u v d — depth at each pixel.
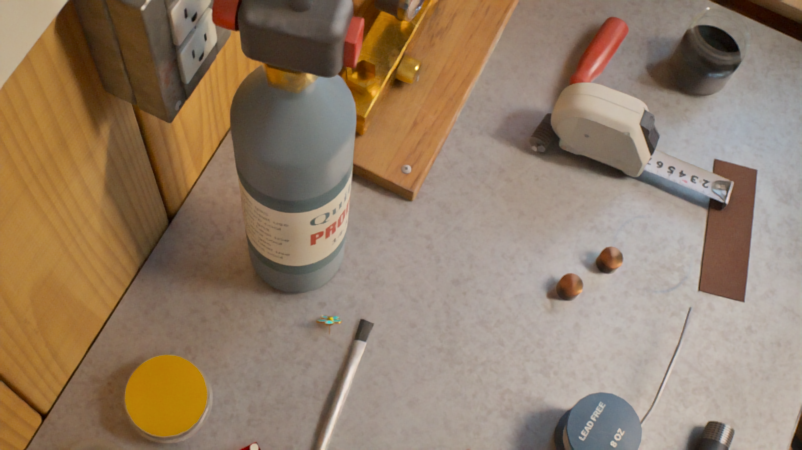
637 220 0.778
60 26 0.503
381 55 0.798
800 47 0.845
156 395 0.709
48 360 0.689
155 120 0.676
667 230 0.773
